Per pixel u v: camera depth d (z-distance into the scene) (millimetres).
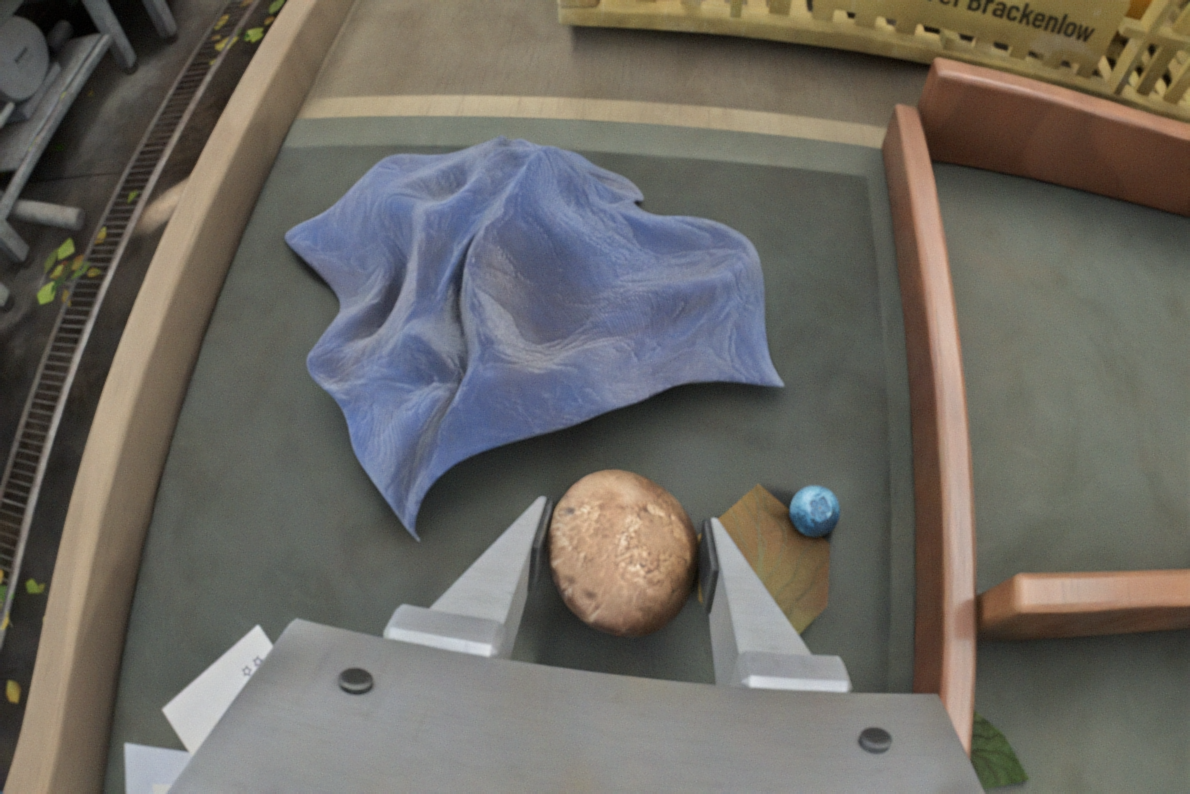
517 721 117
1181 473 239
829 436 255
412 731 111
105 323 1359
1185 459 241
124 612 235
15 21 1323
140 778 206
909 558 235
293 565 242
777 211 297
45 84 1471
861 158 309
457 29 368
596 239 252
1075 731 202
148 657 227
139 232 1456
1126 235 290
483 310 235
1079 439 249
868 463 250
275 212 309
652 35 359
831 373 265
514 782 103
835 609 229
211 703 219
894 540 238
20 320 1381
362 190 281
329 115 344
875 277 282
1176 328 267
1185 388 255
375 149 321
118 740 212
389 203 261
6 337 1364
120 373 246
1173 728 197
